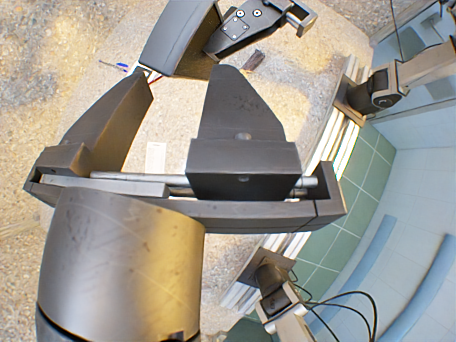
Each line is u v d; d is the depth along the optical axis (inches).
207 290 18.12
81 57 15.19
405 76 8.22
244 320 48.38
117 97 3.31
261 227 2.19
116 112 3.07
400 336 14.05
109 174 2.39
